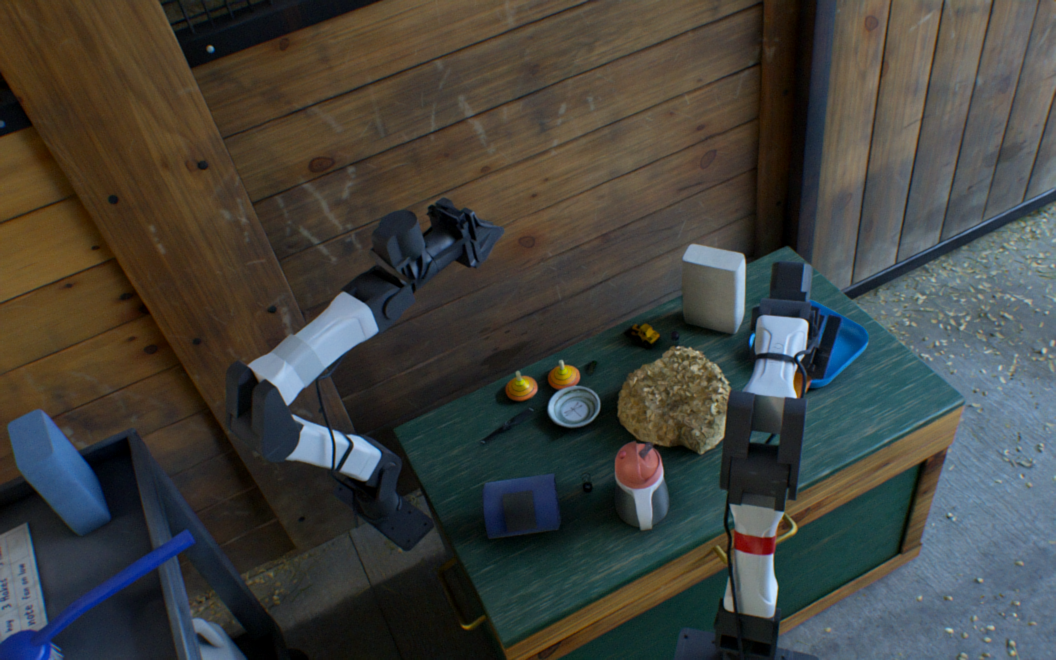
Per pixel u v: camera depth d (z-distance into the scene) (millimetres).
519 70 1707
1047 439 2170
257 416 1264
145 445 1469
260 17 1436
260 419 1261
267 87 1516
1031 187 2564
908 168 2268
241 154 1568
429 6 1553
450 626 2063
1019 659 1838
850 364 1695
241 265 1677
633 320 1851
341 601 2146
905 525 1864
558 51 1719
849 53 1937
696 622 1705
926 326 2457
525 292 2068
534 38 1679
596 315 2219
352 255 1797
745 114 2029
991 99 2243
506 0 1609
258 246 1669
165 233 1573
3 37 1285
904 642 1894
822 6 1815
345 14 1499
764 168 2134
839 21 1869
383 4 1516
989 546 2010
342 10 1486
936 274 2580
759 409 1114
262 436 1270
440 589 2130
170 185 1524
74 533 1366
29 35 1297
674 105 1923
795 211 2192
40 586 1309
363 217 1755
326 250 1763
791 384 1120
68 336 1634
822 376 1417
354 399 2037
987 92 2220
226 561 1698
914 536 1901
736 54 1913
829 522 1693
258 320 1769
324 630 2101
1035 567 1963
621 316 2267
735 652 1278
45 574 1323
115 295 1626
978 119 2269
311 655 2064
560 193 1934
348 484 1659
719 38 1868
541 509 1488
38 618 1271
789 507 1564
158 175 1505
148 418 1822
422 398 2130
